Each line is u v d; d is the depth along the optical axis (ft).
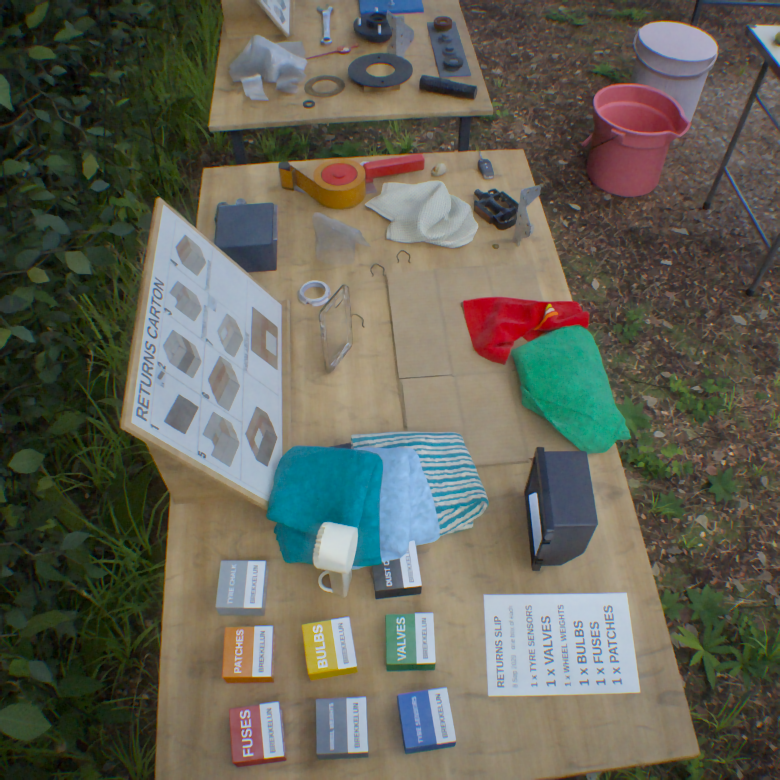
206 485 3.793
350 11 6.974
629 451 7.020
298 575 3.701
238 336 4.095
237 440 3.731
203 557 3.747
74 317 7.131
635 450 7.015
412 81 6.236
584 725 3.286
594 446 4.077
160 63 9.284
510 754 3.214
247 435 3.820
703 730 5.587
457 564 3.744
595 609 3.607
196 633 3.518
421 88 6.116
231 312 4.124
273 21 6.447
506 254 5.014
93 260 4.674
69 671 5.034
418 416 4.227
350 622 3.566
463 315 4.662
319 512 3.632
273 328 4.453
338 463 3.677
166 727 3.257
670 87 9.550
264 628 3.434
